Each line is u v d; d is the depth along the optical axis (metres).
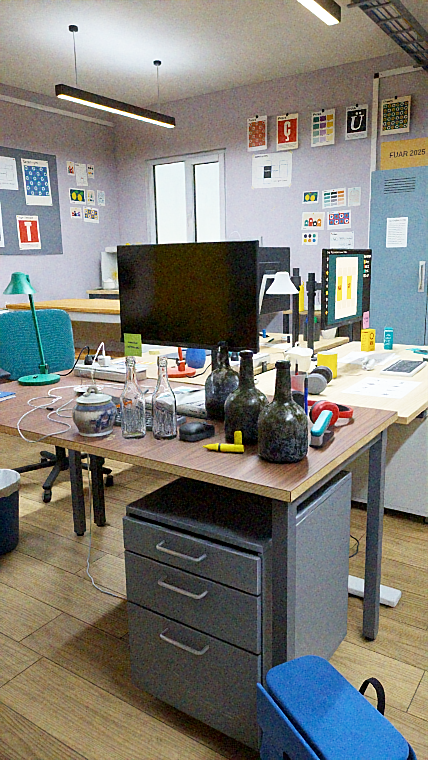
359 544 2.423
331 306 2.361
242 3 3.484
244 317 1.680
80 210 5.795
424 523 2.600
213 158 5.481
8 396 1.952
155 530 1.385
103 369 2.228
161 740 1.457
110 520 2.696
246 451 1.373
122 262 1.907
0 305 5.141
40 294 5.491
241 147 5.269
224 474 1.230
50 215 5.481
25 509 2.836
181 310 1.805
